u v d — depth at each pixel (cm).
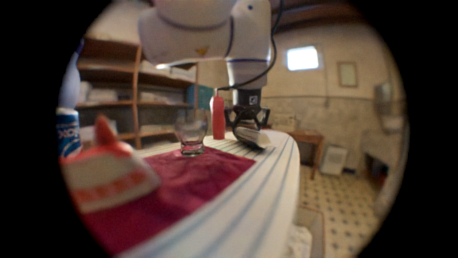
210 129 218.8
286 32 148.0
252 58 15.7
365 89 84.7
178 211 7.5
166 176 12.9
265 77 19.6
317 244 27.5
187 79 124.1
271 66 16.6
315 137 116.2
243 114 26.6
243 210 8.4
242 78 18.7
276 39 165.0
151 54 9.3
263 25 12.2
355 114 103.4
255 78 17.6
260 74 17.4
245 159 20.4
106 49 43.9
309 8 73.2
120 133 84.6
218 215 7.7
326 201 75.9
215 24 7.9
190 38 9.1
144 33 6.8
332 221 50.5
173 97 143.4
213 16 6.6
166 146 28.0
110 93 56.4
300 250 30.9
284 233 5.4
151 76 86.0
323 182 109.4
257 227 6.4
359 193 65.1
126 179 6.8
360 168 91.9
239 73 18.2
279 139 38.5
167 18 5.8
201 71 179.5
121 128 87.3
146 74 78.5
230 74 20.3
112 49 48.5
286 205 8.4
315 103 146.8
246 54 15.4
